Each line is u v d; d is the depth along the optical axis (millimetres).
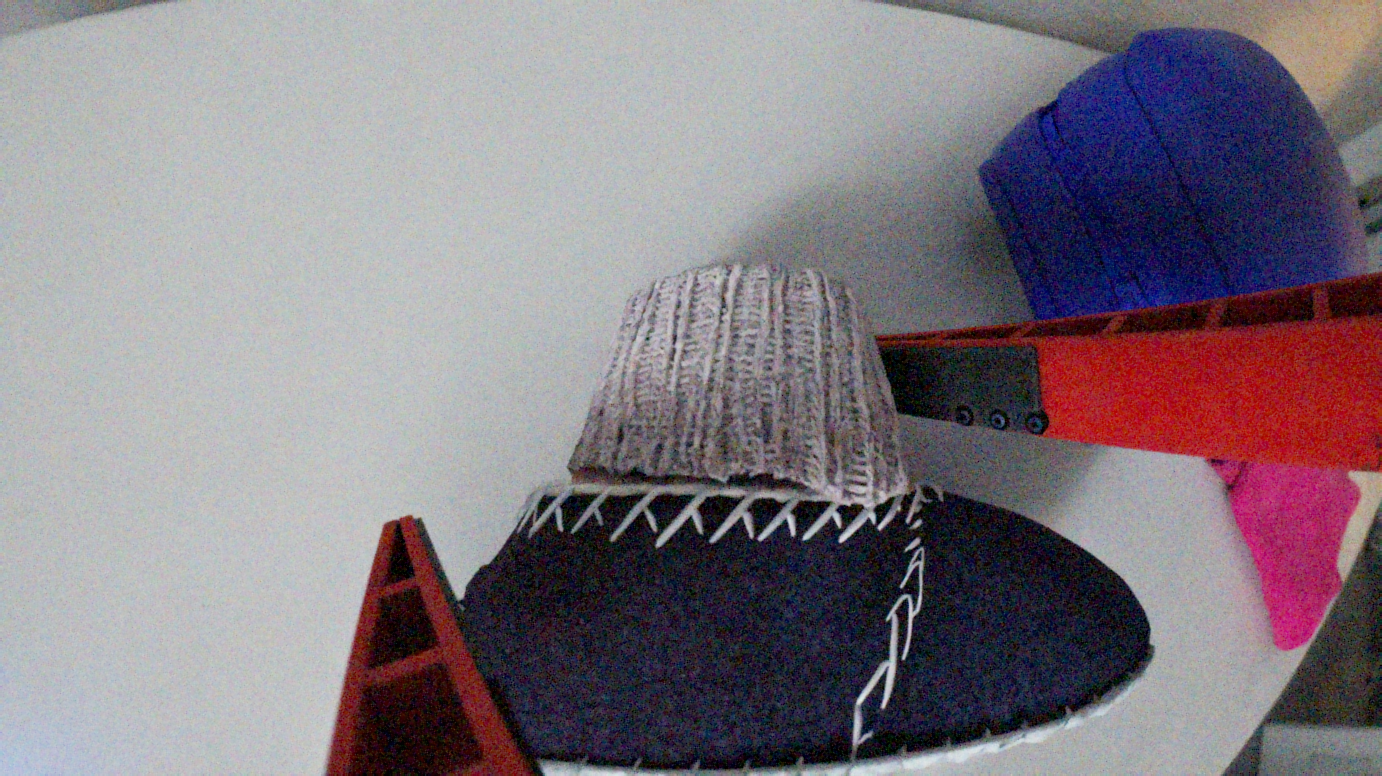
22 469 76
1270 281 74
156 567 80
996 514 74
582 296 122
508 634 61
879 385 82
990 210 161
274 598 85
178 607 78
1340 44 268
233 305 103
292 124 121
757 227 138
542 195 129
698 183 139
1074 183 112
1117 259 104
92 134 106
